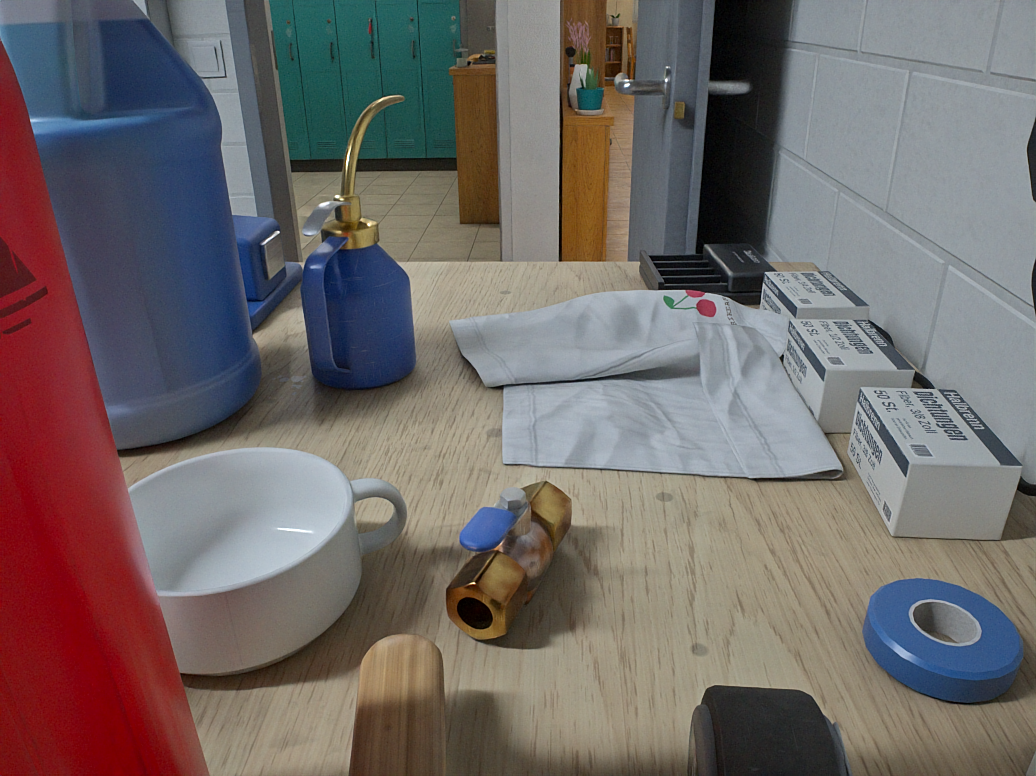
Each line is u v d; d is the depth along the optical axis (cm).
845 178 78.1
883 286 69.0
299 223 466.5
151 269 44.7
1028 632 33.6
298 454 38.4
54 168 40.4
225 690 31.5
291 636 31.7
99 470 17.2
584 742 29.0
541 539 35.6
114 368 45.8
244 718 30.2
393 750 24.6
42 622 15.9
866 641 32.8
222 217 48.8
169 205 44.4
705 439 48.7
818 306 57.4
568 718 30.1
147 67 45.4
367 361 55.1
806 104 90.3
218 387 50.0
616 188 540.9
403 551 39.5
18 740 16.1
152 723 19.4
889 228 67.7
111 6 44.0
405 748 24.7
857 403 45.7
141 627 18.9
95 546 17.0
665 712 30.2
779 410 50.6
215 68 184.8
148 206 43.5
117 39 44.7
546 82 307.6
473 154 441.0
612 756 28.5
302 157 605.1
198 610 29.5
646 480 45.1
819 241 86.1
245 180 197.2
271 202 198.4
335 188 555.4
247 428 51.3
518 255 338.9
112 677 17.8
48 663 16.2
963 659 30.2
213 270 48.2
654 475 45.5
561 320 64.0
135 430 47.4
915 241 63.0
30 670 15.9
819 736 21.1
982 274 52.8
